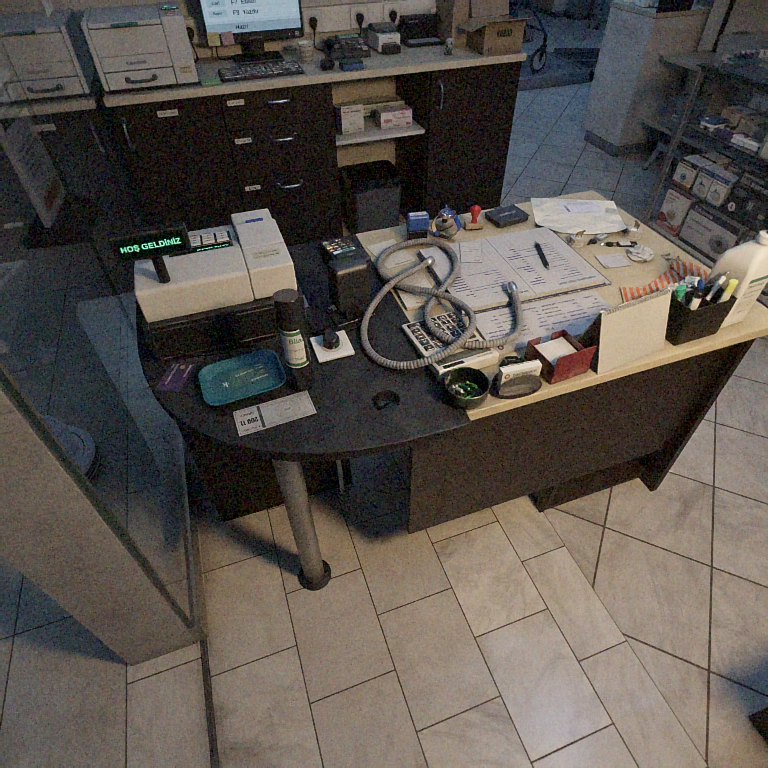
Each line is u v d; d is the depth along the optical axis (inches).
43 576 39.36
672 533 64.59
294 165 95.13
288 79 84.29
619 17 134.21
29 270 108.87
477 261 53.95
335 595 59.44
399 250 57.05
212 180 91.97
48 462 32.08
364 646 55.50
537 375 40.86
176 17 75.49
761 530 64.77
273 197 97.82
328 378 42.82
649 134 146.74
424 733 49.86
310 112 89.92
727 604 58.32
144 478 71.16
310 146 93.81
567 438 52.95
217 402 40.54
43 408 80.67
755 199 89.19
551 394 42.17
